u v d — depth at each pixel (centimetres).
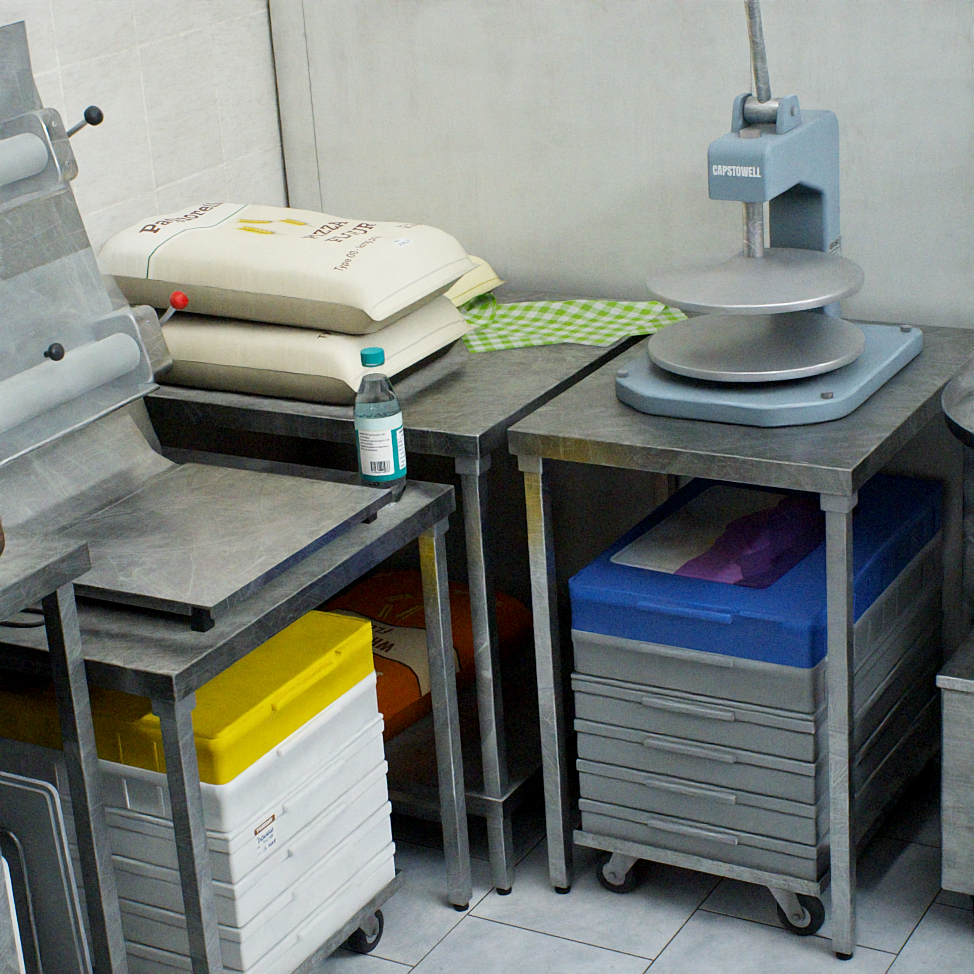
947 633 378.1
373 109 400.0
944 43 343.7
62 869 276.5
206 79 391.4
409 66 393.2
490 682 339.9
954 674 317.4
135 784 303.0
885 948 332.5
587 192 383.9
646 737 334.9
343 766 319.1
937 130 349.0
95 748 276.6
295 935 314.8
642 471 397.6
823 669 320.2
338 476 334.4
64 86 358.5
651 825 338.9
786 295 319.3
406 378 352.0
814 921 334.5
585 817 346.3
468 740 366.7
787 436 314.3
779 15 355.6
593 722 339.4
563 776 346.1
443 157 396.0
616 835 344.4
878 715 345.9
